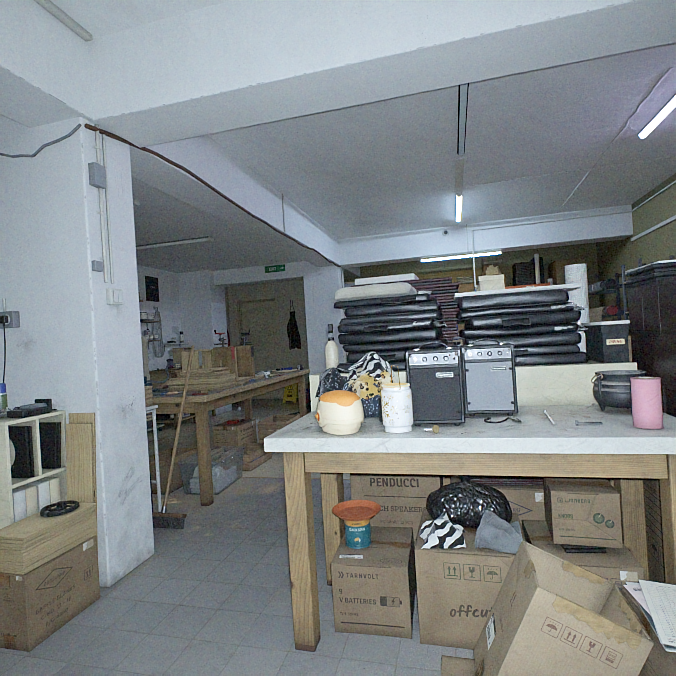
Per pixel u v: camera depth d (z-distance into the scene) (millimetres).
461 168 4270
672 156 4323
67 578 1943
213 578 2228
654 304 1769
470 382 1806
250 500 3309
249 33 2013
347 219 5906
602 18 1714
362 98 2182
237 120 2321
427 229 6713
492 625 1374
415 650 1634
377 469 1592
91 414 2190
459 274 8143
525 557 1327
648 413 1415
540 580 1389
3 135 2316
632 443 1334
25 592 1755
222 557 2443
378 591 1724
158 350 6955
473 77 2060
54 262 2246
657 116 3407
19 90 1948
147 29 2147
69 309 2228
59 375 2250
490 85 2877
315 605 1688
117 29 2175
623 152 4155
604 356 1942
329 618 1852
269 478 3819
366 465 1602
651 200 5429
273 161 3872
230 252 6187
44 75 1971
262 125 3221
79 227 2204
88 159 2225
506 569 1582
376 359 2005
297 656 1640
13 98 2005
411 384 1674
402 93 2159
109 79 2206
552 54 1922
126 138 2443
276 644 1712
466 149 3867
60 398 2251
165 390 3752
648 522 1828
